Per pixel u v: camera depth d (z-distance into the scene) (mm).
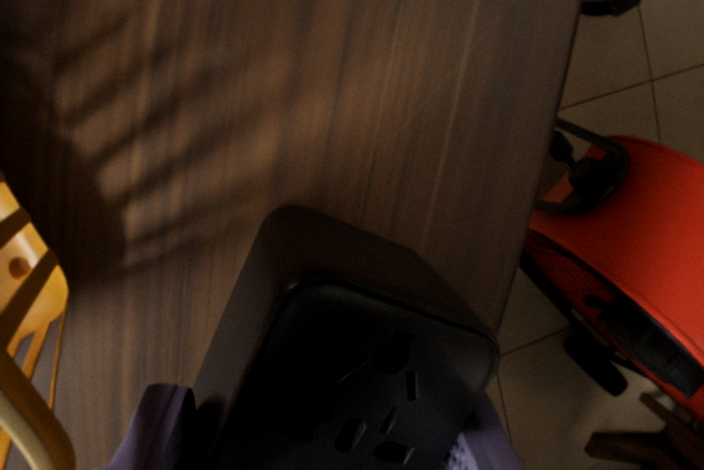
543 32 147
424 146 150
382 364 127
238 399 102
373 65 141
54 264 123
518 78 149
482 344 108
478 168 155
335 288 98
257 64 135
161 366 154
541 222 918
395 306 102
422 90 145
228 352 121
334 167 147
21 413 67
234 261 149
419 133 149
